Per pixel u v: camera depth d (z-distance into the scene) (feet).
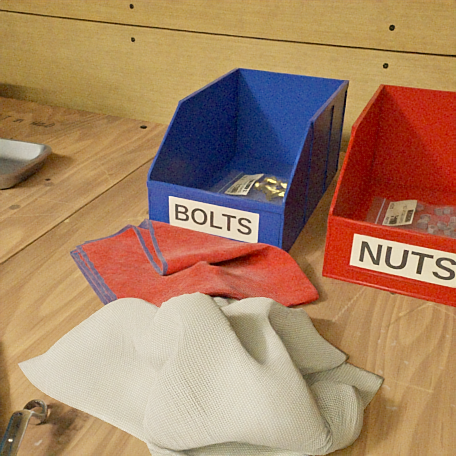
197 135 2.136
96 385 1.288
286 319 1.382
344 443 1.144
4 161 2.477
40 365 1.342
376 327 1.546
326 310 1.607
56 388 1.293
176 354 1.087
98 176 2.380
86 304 1.607
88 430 1.221
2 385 1.331
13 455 1.084
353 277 1.714
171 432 1.054
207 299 1.160
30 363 1.380
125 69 3.225
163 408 1.056
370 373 1.383
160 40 3.070
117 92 3.307
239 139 2.537
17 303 1.606
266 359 1.144
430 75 2.637
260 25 2.837
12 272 1.741
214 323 1.124
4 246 1.873
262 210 1.729
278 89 2.374
